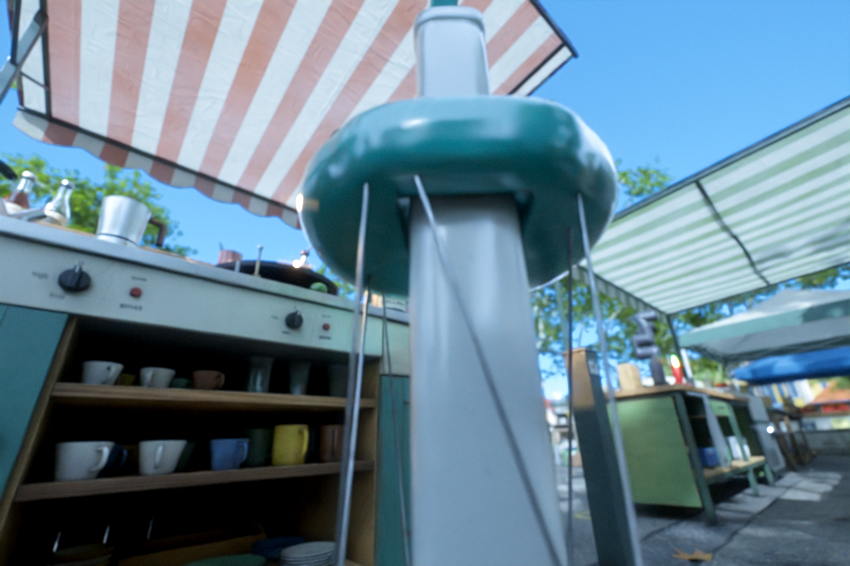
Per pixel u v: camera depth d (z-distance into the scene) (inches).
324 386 50.01
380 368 40.87
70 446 25.02
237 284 32.50
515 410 15.11
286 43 60.17
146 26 56.36
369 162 17.24
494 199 19.19
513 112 17.29
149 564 35.60
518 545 13.28
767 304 251.12
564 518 104.11
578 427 67.04
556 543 13.62
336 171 18.61
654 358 108.61
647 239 135.68
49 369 23.86
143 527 42.93
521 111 17.36
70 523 39.30
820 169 105.81
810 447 299.87
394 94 70.01
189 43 58.90
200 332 30.21
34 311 23.81
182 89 65.47
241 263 38.92
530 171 17.45
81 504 40.24
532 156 17.07
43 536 37.82
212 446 31.04
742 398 147.02
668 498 95.51
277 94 67.72
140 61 60.83
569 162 17.68
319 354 38.86
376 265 25.28
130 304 27.27
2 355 22.32
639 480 101.37
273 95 67.83
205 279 31.26
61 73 61.56
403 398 41.13
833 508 101.06
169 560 36.63
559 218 20.86
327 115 72.60
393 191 18.08
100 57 59.80
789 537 75.98
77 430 41.77
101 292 26.36
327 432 38.21
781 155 100.21
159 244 40.43
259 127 73.73
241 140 76.18
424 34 25.37
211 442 31.16
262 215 91.52
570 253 22.15
